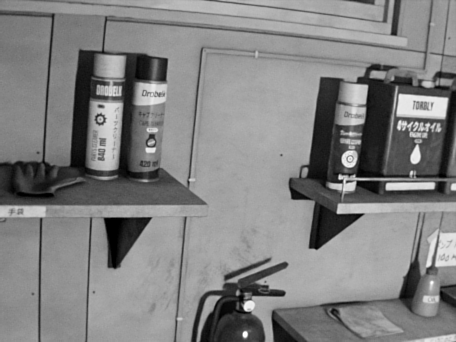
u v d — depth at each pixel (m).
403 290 1.888
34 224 1.455
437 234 1.882
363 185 1.629
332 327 1.657
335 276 1.786
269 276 1.709
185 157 1.551
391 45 1.683
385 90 1.552
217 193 1.602
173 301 1.626
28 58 1.368
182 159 1.550
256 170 1.625
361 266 1.810
